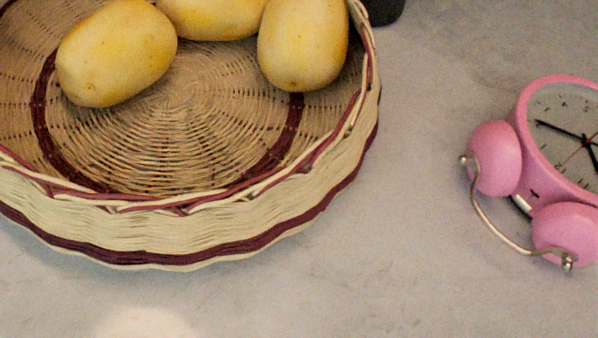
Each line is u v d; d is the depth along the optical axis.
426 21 0.481
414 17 0.485
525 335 0.289
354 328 0.298
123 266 0.297
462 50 0.456
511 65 0.444
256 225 0.291
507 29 0.476
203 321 0.303
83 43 0.363
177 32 0.433
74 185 0.276
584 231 0.284
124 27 0.368
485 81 0.431
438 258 0.327
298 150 0.382
